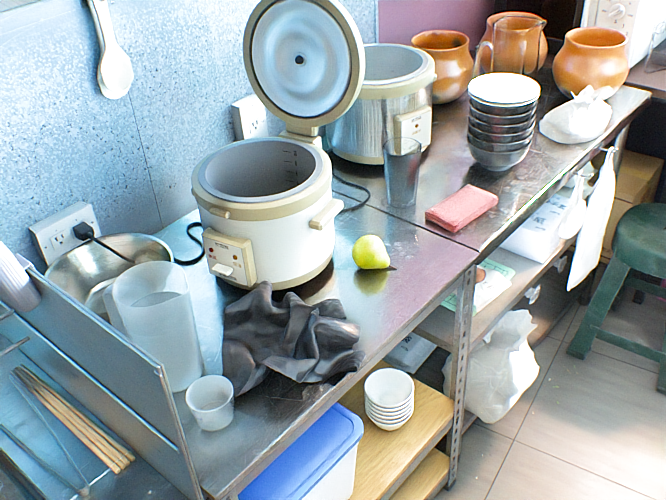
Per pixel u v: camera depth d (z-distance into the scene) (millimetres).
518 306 2232
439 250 1418
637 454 1924
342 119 1629
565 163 1664
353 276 1366
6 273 902
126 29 1288
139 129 1393
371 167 1702
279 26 1309
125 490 1003
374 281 1350
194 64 1439
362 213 1543
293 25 1289
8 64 1145
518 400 2101
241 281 1275
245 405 1118
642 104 1911
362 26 1814
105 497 996
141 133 1401
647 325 2325
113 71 1268
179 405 1126
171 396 821
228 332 1245
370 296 1315
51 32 1181
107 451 1051
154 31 1336
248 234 1228
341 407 1416
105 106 1315
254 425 1085
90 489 1008
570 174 1655
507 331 1886
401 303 1294
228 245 1233
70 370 1080
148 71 1359
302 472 1299
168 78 1402
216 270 1261
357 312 1281
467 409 1903
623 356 2219
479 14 2253
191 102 1470
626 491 1835
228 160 1366
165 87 1404
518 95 1556
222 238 1239
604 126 1757
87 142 1313
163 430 905
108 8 1245
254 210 1191
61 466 1044
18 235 1274
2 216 1236
